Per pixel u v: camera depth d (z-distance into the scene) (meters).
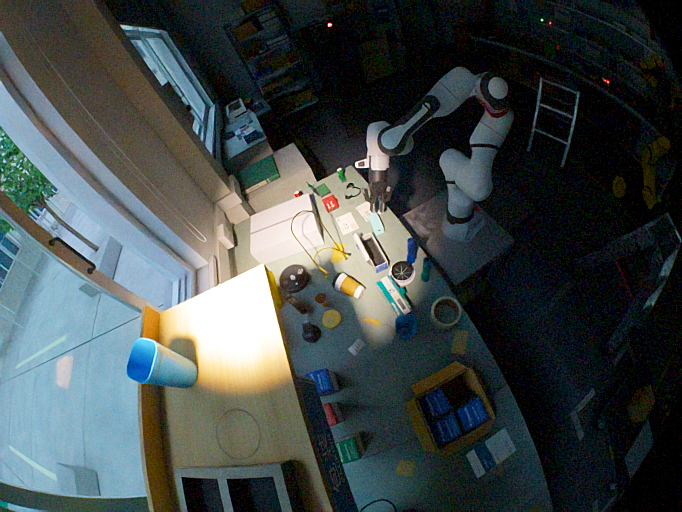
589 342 0.688
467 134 2.126
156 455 0.254
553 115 1.401
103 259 3.313
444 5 2.950
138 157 0.760
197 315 0.418
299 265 0.988
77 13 0.460
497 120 0.566
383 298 0.796
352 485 0.464
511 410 0.403
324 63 3.208
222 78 3.316
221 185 1.249
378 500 0.402
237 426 0.271
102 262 3.267
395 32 3.172
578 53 0.964
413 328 0.665
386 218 0.987
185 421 0.296
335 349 0.757
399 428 0.529
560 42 1.071
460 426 0.393
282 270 1.044
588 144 1.287
